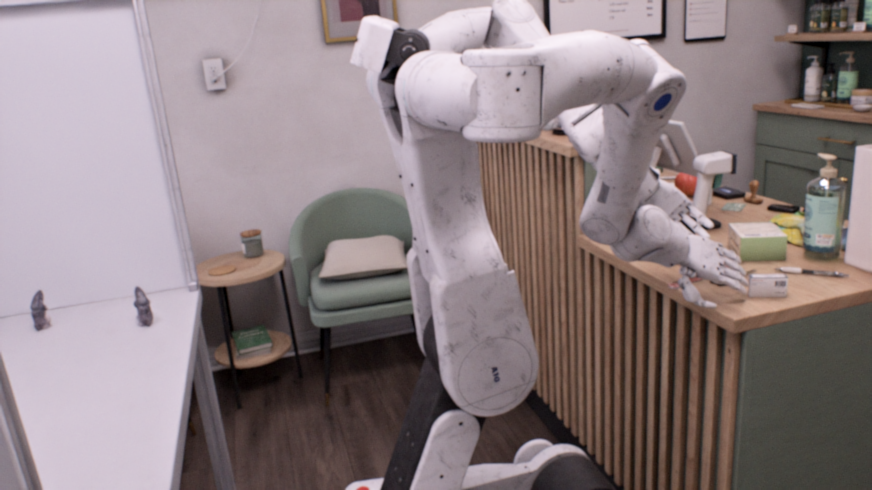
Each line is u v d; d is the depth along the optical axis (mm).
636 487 1675
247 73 2585
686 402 1429
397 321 3033
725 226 1715
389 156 2831
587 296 1776
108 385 1040
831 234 1401
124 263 1407
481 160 2433
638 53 849
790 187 3070
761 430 1287
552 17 2860
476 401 1049
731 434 1284
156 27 2453
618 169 1034
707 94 3189
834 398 1322
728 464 1303
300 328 2921
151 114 1346
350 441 2250
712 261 1212
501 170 2250
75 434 908
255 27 2549
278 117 2661
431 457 1092
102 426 923
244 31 2542
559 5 2855
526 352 1051
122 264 1406
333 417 2404
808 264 1417
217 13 2499
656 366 1506
